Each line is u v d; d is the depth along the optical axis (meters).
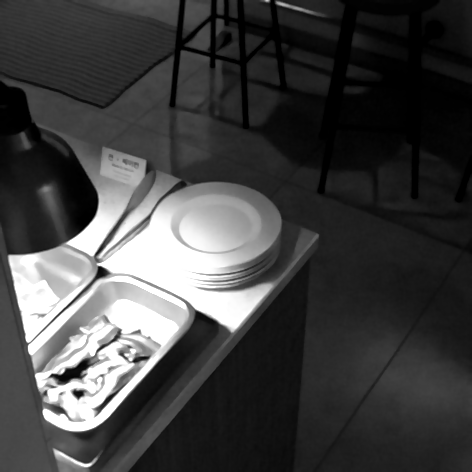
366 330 2.490
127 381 1.226
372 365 2.405
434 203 2.842
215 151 3.074
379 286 2.603
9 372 0.879
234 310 1.346
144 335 1.281
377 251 2.703
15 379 0.892
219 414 1.390
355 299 2.573
